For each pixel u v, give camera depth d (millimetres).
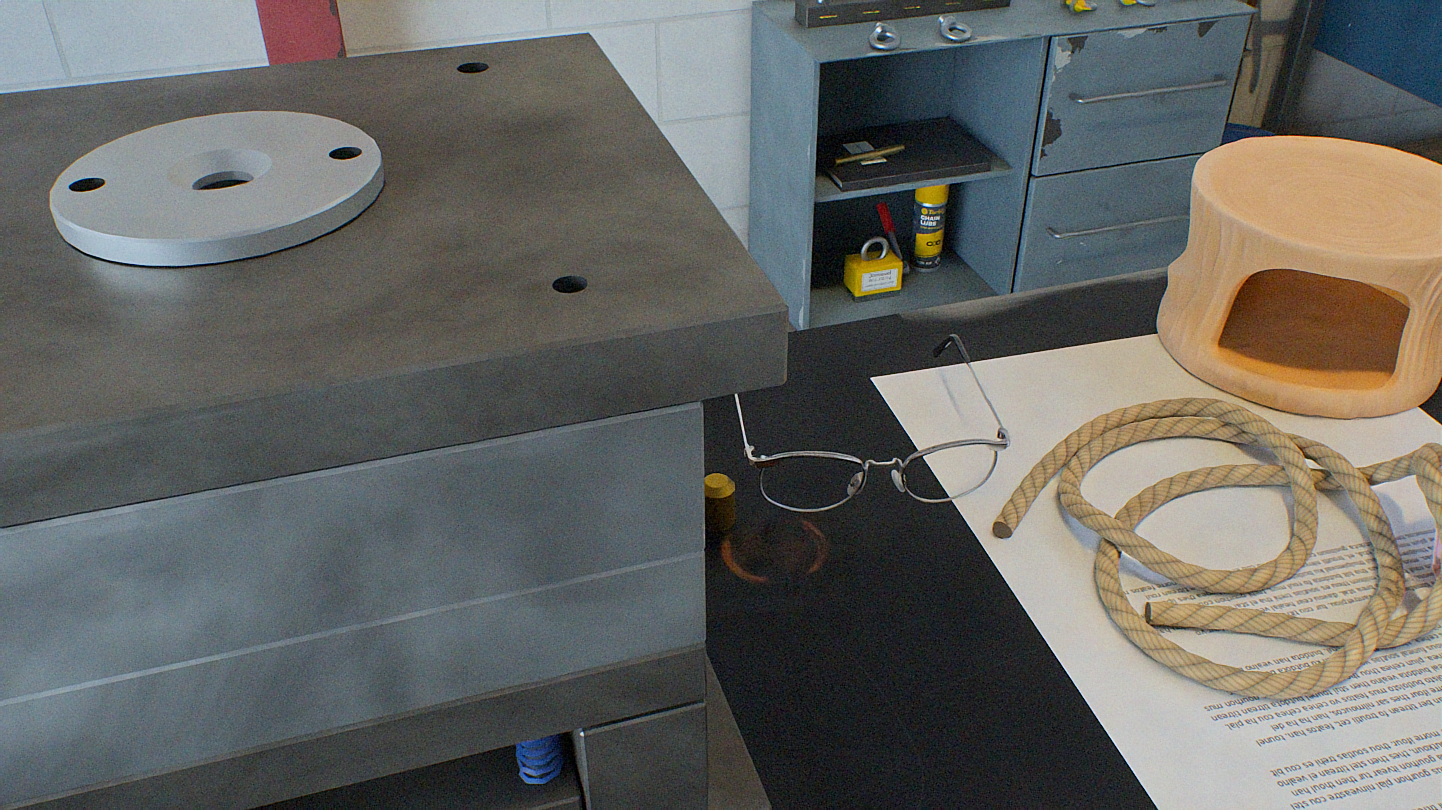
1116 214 2406
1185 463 678
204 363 315
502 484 341
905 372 755
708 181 2491
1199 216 727
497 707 389
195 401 301
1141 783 503
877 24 2115
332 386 309
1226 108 2345
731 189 2517
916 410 721
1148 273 854
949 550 621
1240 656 560
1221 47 2265
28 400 301
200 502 316
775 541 627
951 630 575
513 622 371
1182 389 737
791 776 507
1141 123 2304
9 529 304
